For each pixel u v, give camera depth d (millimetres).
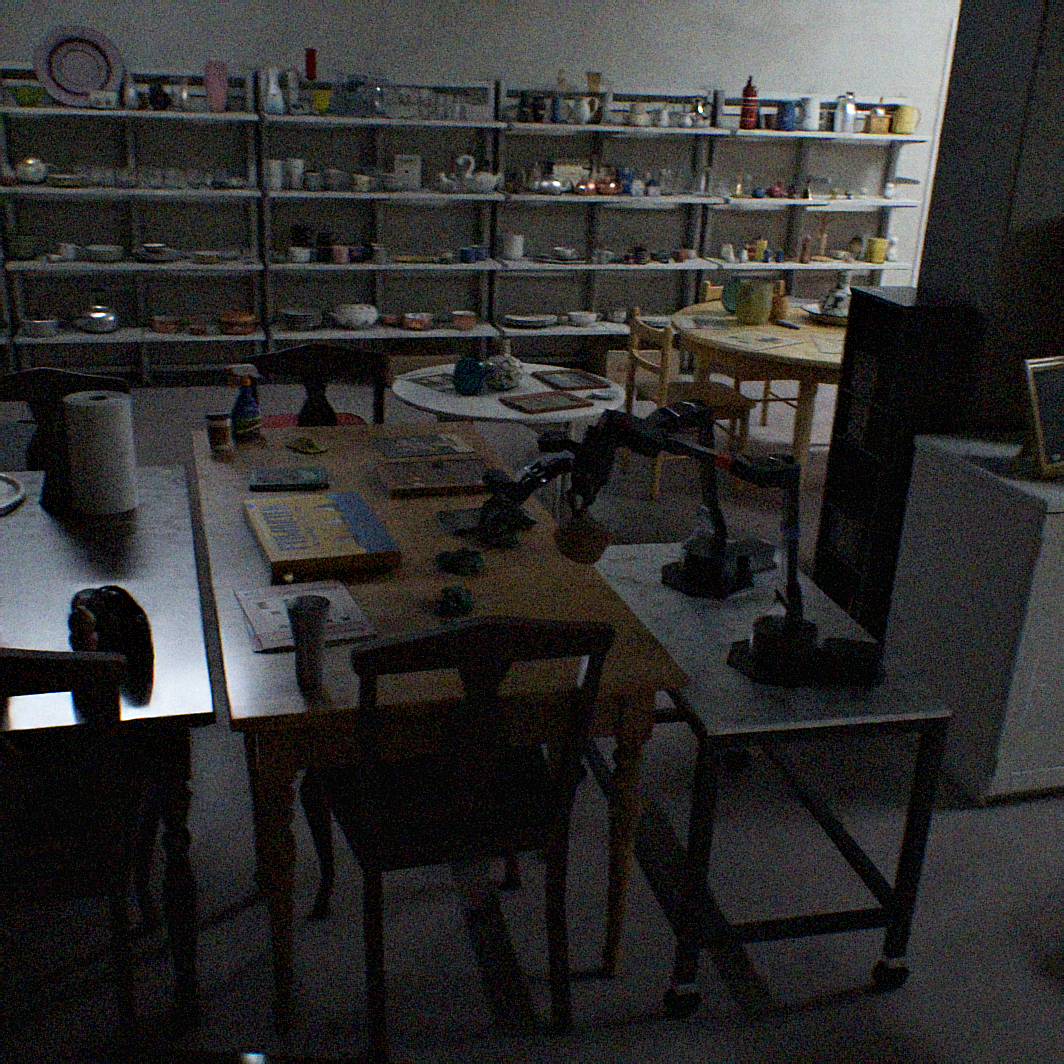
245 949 2678
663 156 7433
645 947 2741
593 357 7631
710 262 7448
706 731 2297
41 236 6661
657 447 2318
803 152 7659
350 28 6708
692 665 2531
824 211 7845
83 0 6319
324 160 6915
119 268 6465
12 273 6687
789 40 7389
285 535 2811
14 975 2573
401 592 2651
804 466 5344
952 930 2842
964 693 3356
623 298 7687
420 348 7318
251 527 2905
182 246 6874
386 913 2810
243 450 3517
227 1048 2413
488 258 7212
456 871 2964
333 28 6685
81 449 2969
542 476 2717
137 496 3157
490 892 2896
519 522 2704
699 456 2359
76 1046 2401
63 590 2607
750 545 3029
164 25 6459
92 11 6347
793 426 6746
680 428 2737
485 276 7299
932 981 2680
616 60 7155
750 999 2604
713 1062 2435
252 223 6836
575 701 2274
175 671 2297
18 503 3047
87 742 2180
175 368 7067
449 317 7430
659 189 7162
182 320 6805
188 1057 1822
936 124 7829
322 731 2242
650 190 7154
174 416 6401
